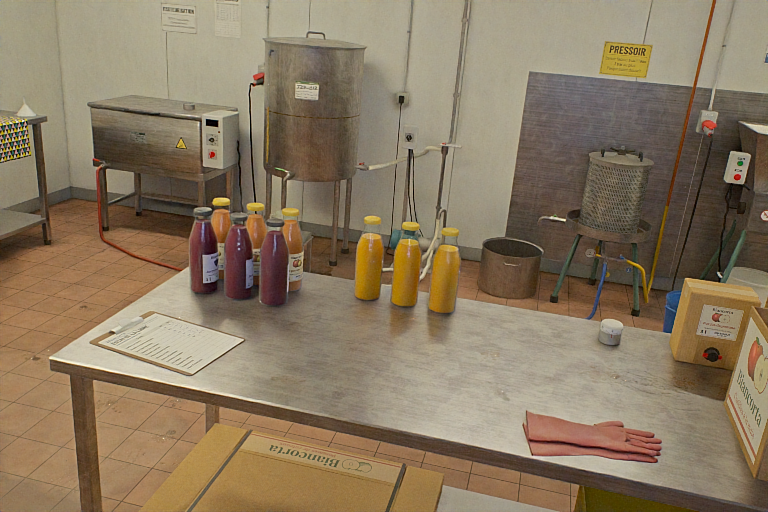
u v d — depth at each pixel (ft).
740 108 14.681
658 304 15.396
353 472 7.678
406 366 5.825
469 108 16.064
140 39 17.538
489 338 6.451
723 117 14.814
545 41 15.208
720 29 14.319
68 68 18.296
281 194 16.883
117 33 17.640
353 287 7.352
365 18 16.002
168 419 9.870
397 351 6.066
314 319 6.543
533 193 16.313
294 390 5.334
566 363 6.101
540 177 16.156
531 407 5.369
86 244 16.154
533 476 9.290
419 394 5.420
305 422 5.113
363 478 7.598
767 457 4.670
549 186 16.170
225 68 17.224
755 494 4.579
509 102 15.802
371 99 16.564
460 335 6.462
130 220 18.038
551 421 5.114
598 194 14.121
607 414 5.361
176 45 17.351
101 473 8.686
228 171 17.369
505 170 16.312
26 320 12.375
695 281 6.334
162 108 16.008
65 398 10.172
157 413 9.988
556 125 15.701
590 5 14.767
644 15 14.577
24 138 14.525
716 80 14.575
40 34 17.452
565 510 8.700
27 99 17.357
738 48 14.348
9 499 8.144
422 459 9.447
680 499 4.564
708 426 5.315
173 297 6.765
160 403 10.233
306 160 14.867
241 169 17.988
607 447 4.875
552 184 16.139
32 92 17.485
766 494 4.589
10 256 15.115
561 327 6.806
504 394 5.521
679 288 16.166
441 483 7.626
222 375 5.461
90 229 17.148
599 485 4.679
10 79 16.726
